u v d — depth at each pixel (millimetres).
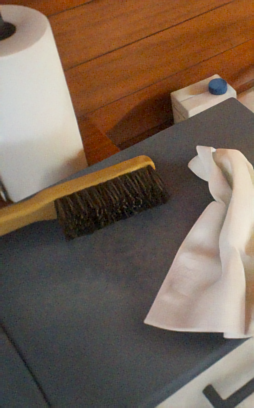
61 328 651
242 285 651
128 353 629
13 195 904
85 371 618
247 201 711
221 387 669
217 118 872
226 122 865
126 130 1117
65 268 702
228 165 757
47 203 729
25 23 804
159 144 837
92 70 1009
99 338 642
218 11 1104
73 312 663
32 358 630
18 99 793
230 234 679
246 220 699
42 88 804
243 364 673
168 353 628
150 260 706
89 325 652
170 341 637
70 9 933
